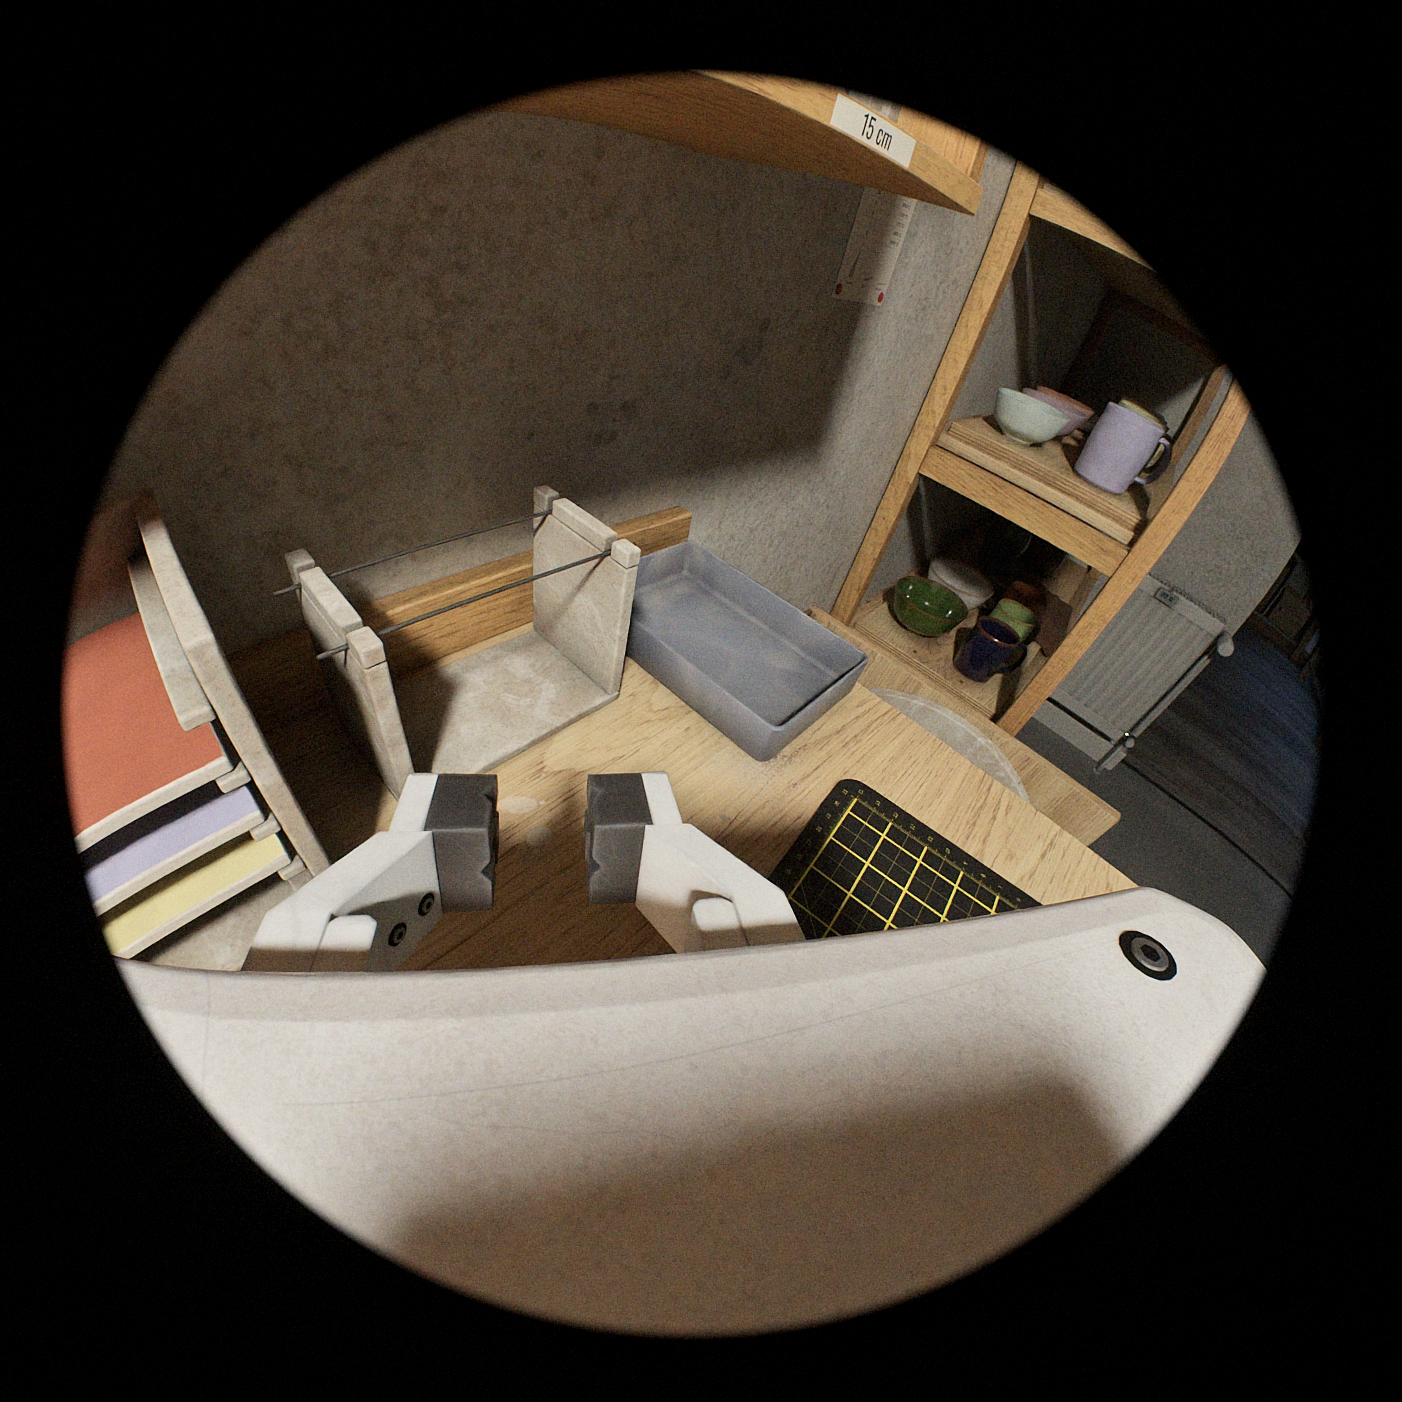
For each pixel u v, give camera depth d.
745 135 0.191
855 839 0.325
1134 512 0.675
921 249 0.510
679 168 0.282
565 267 0.278
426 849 0.079
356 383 0.239
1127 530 0.665
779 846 0.315
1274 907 1.501
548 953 0.248
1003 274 0.601
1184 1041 0.051
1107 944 0.064
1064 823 0.753
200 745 0.156
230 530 0.234
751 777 0.347
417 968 0.231
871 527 0.879
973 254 0.593
